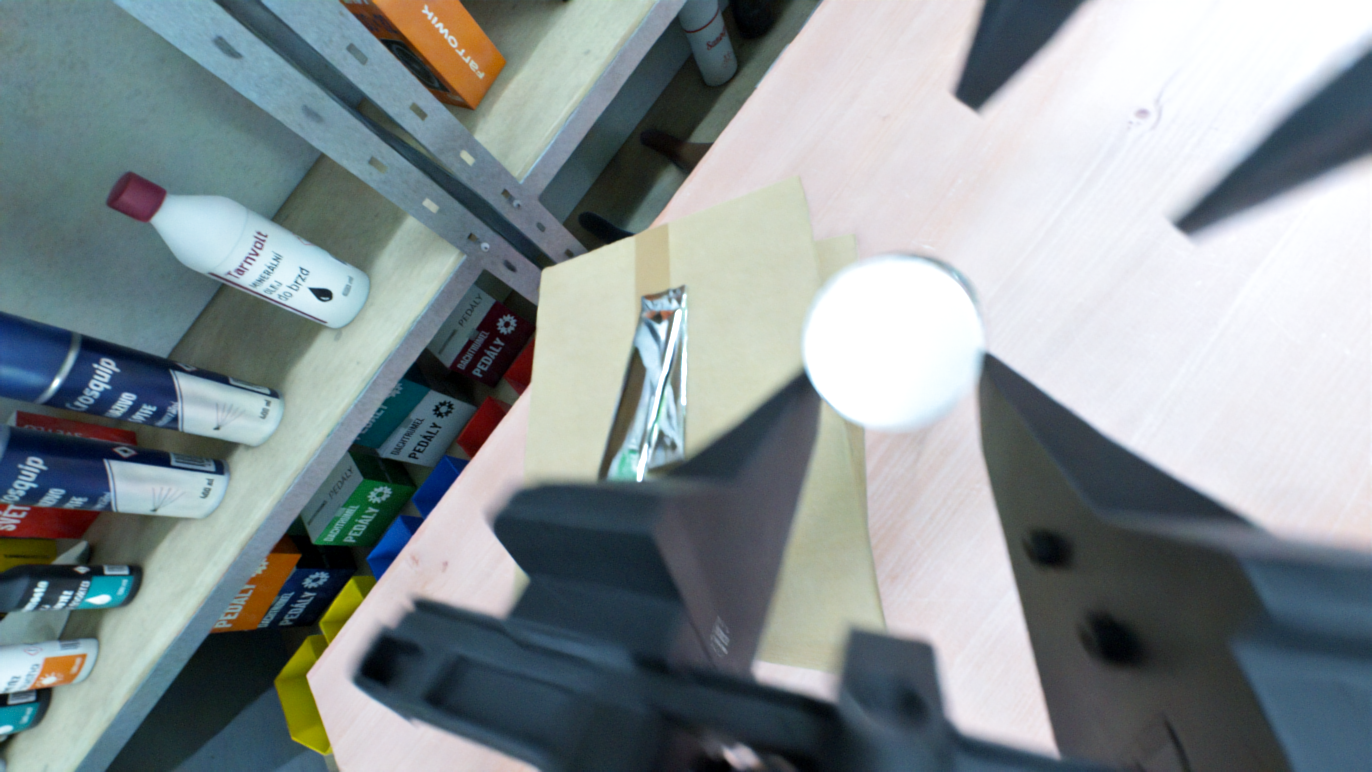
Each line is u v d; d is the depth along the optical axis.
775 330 0.303
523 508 0.063
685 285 0.341
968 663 0.331
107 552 0.580
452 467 0.824
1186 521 0.057
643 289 0.358
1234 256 0.341
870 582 0.234
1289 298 0.322
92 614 0.549
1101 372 0.351
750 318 0.314
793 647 0.285
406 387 0.820
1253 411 0.312
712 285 0.335
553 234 0.539
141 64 0.543
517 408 0.573
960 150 0.448
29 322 0.377
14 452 0.395
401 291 0.499
